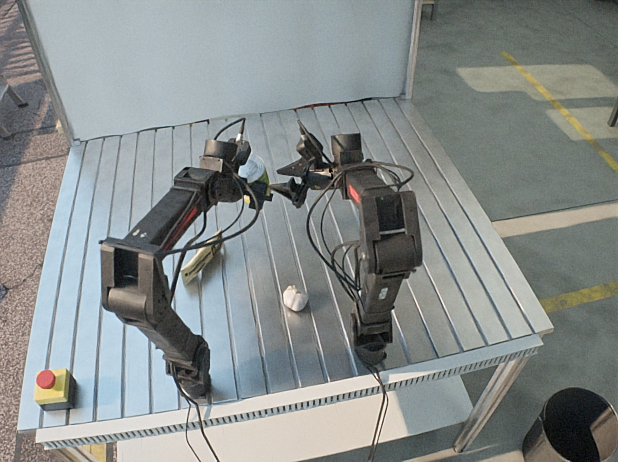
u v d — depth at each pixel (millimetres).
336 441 1515
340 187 952
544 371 1909
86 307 1122
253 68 1559
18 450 1680
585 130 3113
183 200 770
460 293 1156
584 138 3048
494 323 1080
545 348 1984
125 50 1419
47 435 901
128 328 1083
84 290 1157
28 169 2888
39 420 921
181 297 1143
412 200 727
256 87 1611
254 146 1547
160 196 1391
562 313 2104
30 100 3495
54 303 1130
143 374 1003
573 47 4045
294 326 1086
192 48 1468
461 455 1687
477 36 4113
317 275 1186
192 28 1423
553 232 2455
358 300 952
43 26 1294
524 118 3197
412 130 1601
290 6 1436
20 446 1692
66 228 1307
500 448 1696
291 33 1500
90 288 1162
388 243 726
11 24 4711
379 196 731
